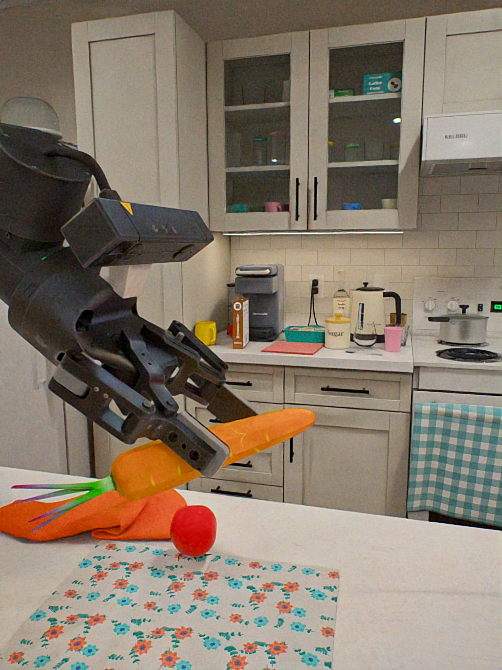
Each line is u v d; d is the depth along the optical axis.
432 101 1.969
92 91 2.000
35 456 2.093
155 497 0.809
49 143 0.348
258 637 0.536
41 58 2.708
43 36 2.686
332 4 2.294
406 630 0.546
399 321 2.164
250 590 0.609
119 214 0.285
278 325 2.316
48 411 2.043
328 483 1.998
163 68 1.903
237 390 2.033
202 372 0.368
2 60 2.770
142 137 1.974
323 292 2.491
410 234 2.345
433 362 1.792
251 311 2.325
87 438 2.247
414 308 2.322
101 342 0.323
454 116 1.805
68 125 2.724
